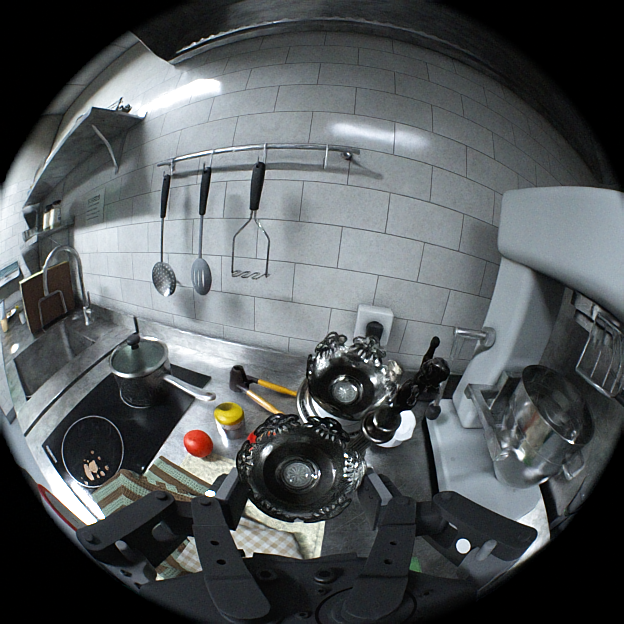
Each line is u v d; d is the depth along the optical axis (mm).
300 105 401
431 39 180
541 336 274
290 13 185
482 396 297
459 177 413
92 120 217
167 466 288
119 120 328
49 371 459
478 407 277
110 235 594
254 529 205
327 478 109
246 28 223
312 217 510
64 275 614
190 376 549
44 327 486
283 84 375
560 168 266
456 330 371
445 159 403
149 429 351
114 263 634
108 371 464
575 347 248
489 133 332
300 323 610
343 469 109
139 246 594
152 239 579
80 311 723
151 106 392
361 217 495
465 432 379
